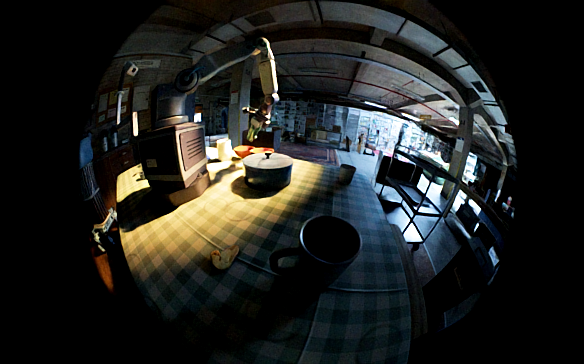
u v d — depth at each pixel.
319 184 0.475
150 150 0.184
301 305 0.122
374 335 0.057
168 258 0.125
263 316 0.100
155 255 0.112
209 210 0.277
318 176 0.541
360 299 0.123
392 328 0.055
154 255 0.110
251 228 0.254
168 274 0.098
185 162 0.248
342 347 0.052
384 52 1.393
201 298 0.094
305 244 0.184
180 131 0.213
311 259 0.114
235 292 0.125
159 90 0.922
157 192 0.217
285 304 0.122
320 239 0.193
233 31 1.031
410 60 1.174
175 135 0.198
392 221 1.122
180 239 0.175
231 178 0.448
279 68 3.913
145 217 0.172
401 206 1.389
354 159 4.017
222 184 0.401
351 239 0.154
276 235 0.246
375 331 0.063
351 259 0.110
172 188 0.242
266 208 0.322
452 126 2.971
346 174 0.477
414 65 1.248
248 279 0.151
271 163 0.398
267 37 1.772
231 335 0.059
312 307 0.119
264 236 0.240
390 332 0.050
